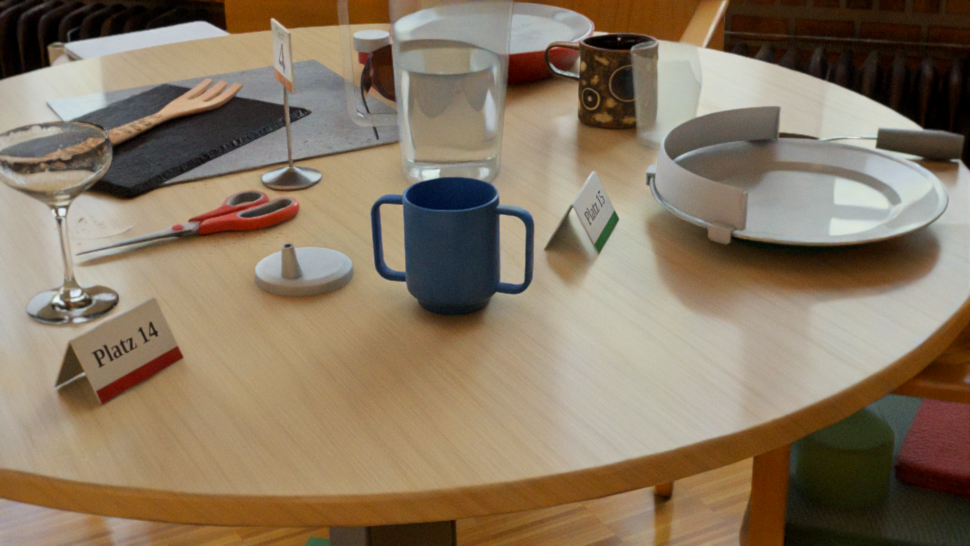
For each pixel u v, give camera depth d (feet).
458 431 3.422
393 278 4.063
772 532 4.276
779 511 4.242
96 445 3.390
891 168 4.743
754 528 4.289
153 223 4.607
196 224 4.518
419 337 3.863
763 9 9.677
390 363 3.734
